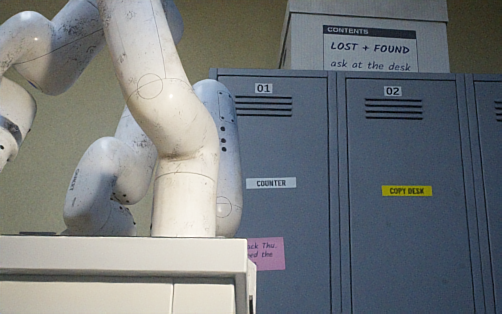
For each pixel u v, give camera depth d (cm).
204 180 118.2
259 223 208.9
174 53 115.5
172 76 113.4
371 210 210.6
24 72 133.0
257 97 222.8
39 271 77.0
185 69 275.4
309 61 233.8
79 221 145.1
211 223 117.0
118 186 152.2
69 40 133.0
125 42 116.3
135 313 76.2
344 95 223.4
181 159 120.5
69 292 77.0
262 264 204.7
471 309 201.0
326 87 224.3
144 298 76.7
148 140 156.9
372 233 208.2
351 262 205.3
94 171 148.1
